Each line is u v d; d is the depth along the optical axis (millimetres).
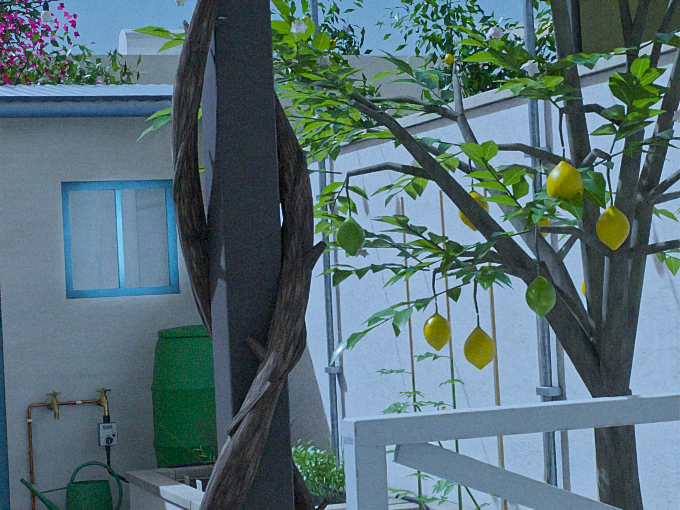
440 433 2167
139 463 7548
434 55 10980
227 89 2066
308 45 2533
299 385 6961
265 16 2086
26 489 7366
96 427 7485
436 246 2836
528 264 3051
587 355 3067
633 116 2715
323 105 2913
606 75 4336
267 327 2074
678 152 4012
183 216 2103
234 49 2071
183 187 2093
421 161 3003
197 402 7162
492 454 5121
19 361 7374
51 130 7458
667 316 4092
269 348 2038
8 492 7345
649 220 3109
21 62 12785
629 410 2267
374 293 6057
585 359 3068
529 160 4791
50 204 7446
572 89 2508
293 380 7038
